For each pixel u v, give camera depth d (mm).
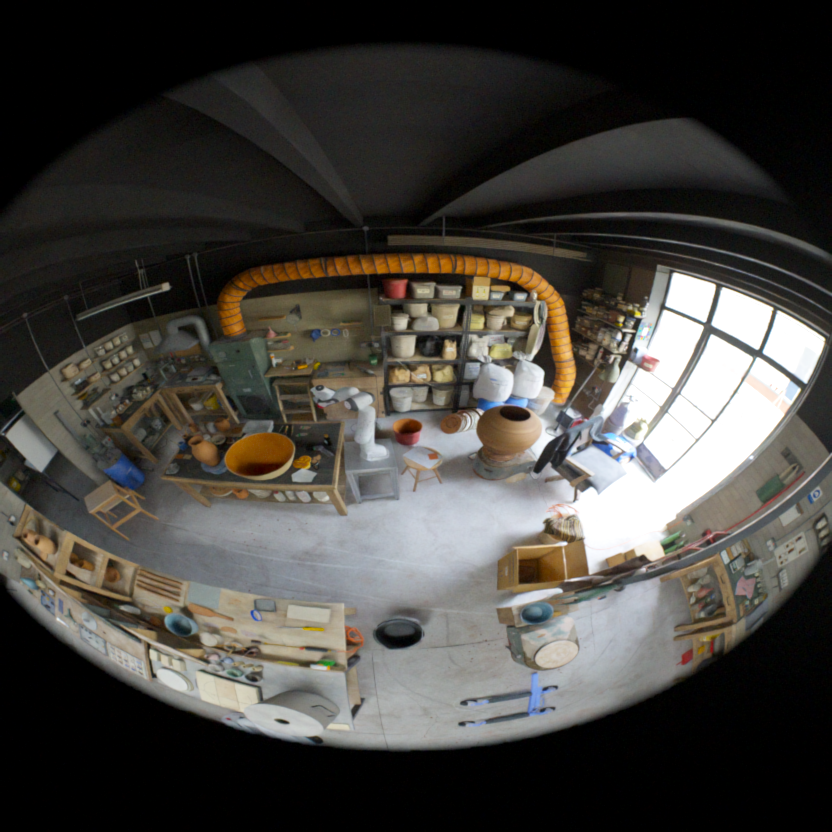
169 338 2762
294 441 2349
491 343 3342
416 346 3624
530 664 691
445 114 266
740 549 654
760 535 593
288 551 1977
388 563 1920
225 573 1647
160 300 2741
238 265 2621
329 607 1054
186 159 306
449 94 155
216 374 3337
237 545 1961
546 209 1203
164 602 805
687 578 1010
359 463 2166
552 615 978
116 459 2134
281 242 2496
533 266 2847
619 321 2520
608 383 3116
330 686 452
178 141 177
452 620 1368
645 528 1880
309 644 779
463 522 2301
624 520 2043
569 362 3282
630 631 813
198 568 1627
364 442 1974
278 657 641
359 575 1801
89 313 1661
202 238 1564
